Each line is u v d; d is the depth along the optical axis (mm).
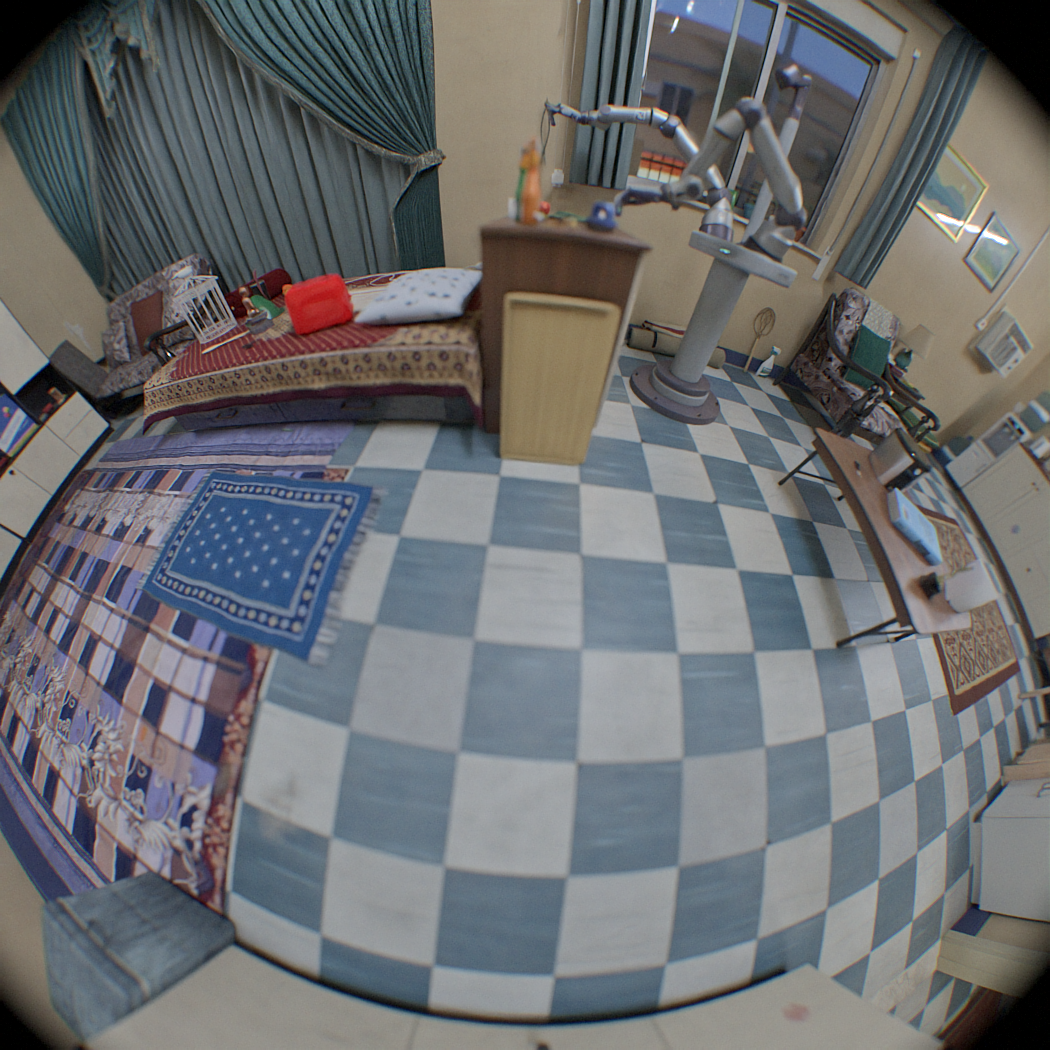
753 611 829
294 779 556
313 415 1174
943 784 388
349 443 1165
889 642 740
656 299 1549
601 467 1120
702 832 512
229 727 593
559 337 759
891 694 631
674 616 824
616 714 687
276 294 1347
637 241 543
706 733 649
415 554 907
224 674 665
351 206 1101
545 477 1082
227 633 727
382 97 573
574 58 464
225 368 872
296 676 696
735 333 1600
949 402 1216
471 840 524
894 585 552
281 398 1011
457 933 393
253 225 1064
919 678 640
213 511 964
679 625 809
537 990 307
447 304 816
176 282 1088
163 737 530
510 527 967
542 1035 199
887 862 321
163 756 501
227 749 561
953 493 1387
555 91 621
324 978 273
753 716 661
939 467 1594
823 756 570
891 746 534
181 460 1144
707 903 405
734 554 940
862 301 911
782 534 995
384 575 867
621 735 659
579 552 927
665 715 681
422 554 908
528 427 1014
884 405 1120
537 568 896
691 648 773
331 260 1372
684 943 350
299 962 286
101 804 347
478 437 1185
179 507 977
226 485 1040
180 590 780
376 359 888
